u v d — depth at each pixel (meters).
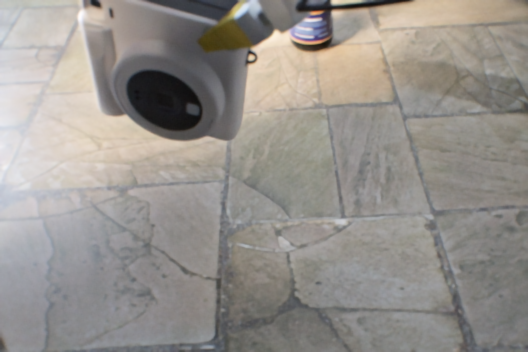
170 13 0.359
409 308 0.427
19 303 0.441
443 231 0.480
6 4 0.810
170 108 0.411
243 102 0.446
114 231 0.492
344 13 0.761
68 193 0.527
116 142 0.579
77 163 0.557
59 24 0.763
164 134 0.436
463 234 0.477
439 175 0.530
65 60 0.696
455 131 0.576
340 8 0.272
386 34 0.718
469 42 0.699
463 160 0.544
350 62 0.674
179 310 0.432
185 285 0.448
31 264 0.468
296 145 0.567
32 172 0.550
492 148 0.555
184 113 0.411
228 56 0.379
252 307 0.432
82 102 0.631
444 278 0.446
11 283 0.455
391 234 0.480
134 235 0.488
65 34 0.743
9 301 0.442
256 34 0.305
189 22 0.361
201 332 0.417
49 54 0.708
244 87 0.428
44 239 0.487
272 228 0.489
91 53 0.394
